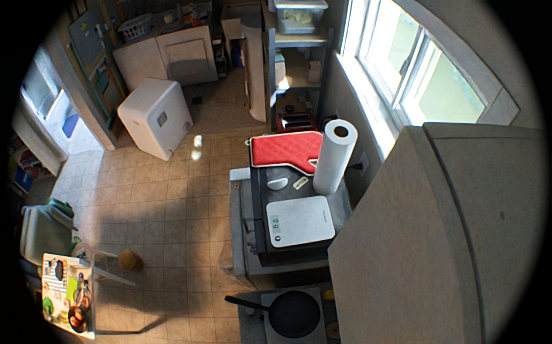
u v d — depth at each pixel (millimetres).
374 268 251
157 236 2160
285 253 789
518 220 127
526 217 127
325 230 773
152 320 1745
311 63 1338
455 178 147
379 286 237
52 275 1172
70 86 1714
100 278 1886
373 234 253
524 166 155
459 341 96
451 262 122
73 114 3132
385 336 210
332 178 754
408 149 172
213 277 1993
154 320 1747
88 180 2462
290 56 1576
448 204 140
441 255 134
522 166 155
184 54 2721
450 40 372
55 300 1074
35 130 1968
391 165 203
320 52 1457
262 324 1035
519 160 159
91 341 1501
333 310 1066
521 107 237
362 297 288
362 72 1024
